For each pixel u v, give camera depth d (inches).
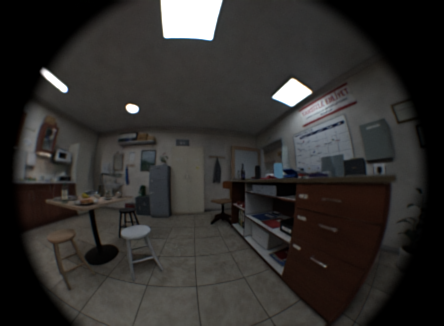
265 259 35.53
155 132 112.18
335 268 10.38
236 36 23.90
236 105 82.04
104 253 27.10
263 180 39.48
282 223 33.38
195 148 108.45
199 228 75.49
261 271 31.89
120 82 37.90
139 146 107.26
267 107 80.48
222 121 110.46
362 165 12.15
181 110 86.58
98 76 24.23
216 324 12.43
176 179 103.36
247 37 23.82
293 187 35.85
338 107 36.53
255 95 67.41
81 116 46.45
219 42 27.67
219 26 18.88
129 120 85.35
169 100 70.44
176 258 39.71
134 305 12.48
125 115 75.11
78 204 17.11
